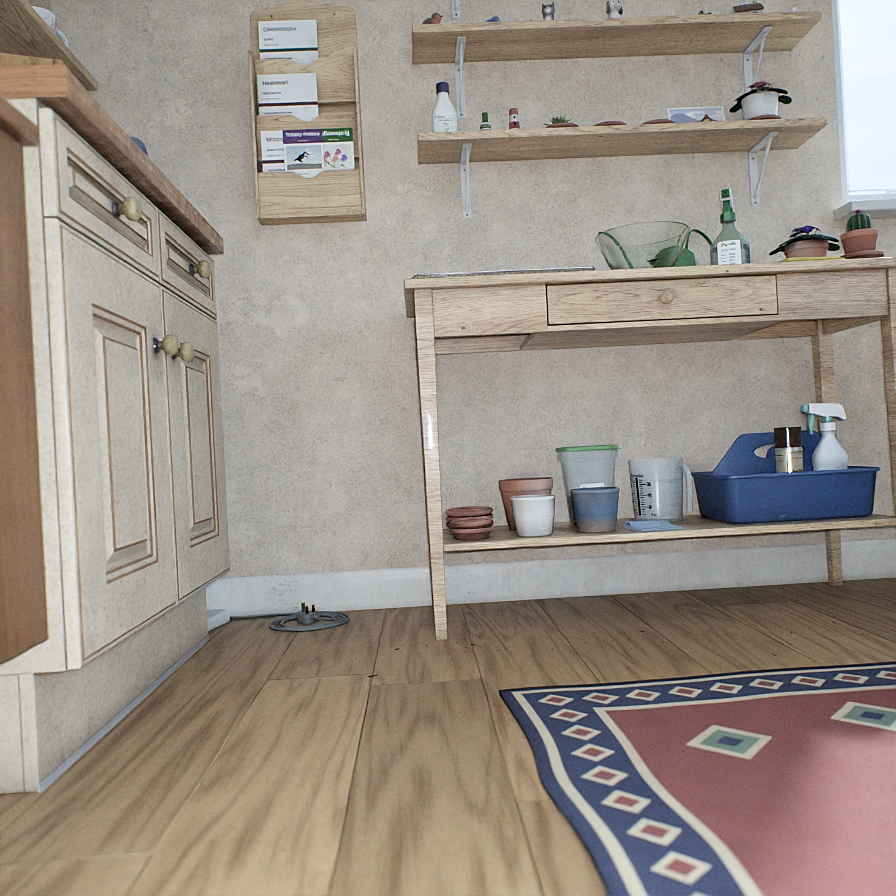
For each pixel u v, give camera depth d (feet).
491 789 3.051
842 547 6.830
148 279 4.368
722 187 6.820
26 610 2.791
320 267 6.694
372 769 3.304
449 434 6.727
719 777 3.007
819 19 6.337
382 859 2.571
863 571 6.825
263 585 6.642
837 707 3.687
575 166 6.775
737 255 5.744
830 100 6.858
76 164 3.515
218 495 5.610
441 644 5.346
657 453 6.790
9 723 3.244
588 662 4.726
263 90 6.545
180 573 4.640
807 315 5.590
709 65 6.821
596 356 6.775
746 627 5.367
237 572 6.658
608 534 5.562
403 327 6.717
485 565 6.722
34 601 2.851
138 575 3.957
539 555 6.750
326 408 6.691
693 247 6.809
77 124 3.531
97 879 2.544
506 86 6.757
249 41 6.681
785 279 5.585
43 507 3.251
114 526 3.693
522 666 4.715
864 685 3.949
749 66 6.820
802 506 5.753
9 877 2.586
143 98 6.647
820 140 6.853
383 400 6.708
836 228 6.855
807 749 3.226
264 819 2.902
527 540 5.526
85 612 3.319
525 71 6.764
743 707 3.745
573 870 2.445
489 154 6.572
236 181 6.672
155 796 3.151
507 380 6.747
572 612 6.130
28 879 2.567
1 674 3.242
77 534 3.289
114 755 3.621
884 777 2.933
